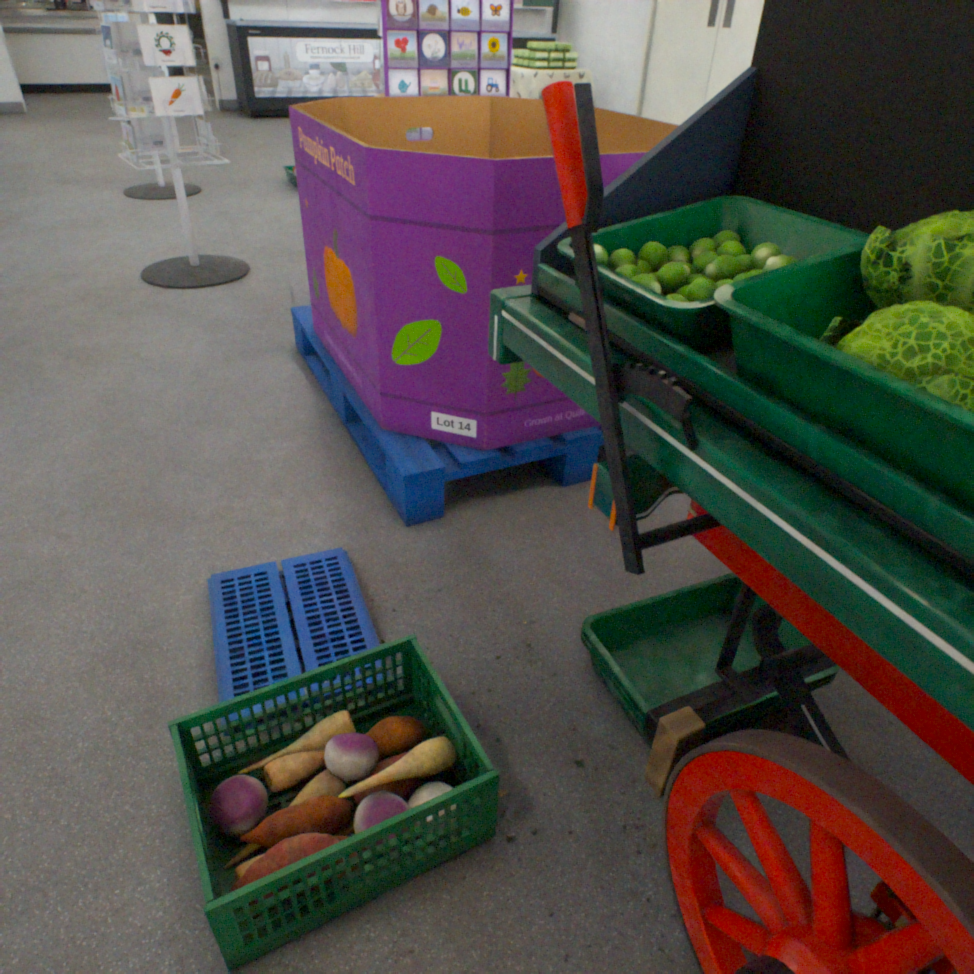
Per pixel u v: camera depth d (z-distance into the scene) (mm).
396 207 1482
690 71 5564
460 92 3672
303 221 2120
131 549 1617
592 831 1095
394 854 970
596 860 1057
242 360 2484
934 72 728
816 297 681
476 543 1675
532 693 1312
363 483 1870
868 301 712
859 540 527
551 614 1486
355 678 1179
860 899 1023
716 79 5347
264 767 1115
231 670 1280
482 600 1514
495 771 986
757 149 951
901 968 609
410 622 1454
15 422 2076
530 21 7399
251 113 7535
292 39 7316
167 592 1504
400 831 937
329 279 1979
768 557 596
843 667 722
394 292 1591
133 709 1255
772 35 891
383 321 1642
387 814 1013
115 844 1054
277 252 3565
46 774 1145
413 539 1680
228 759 1128
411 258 1533
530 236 1483
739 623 888
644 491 785
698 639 1395
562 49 6416
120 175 4968
